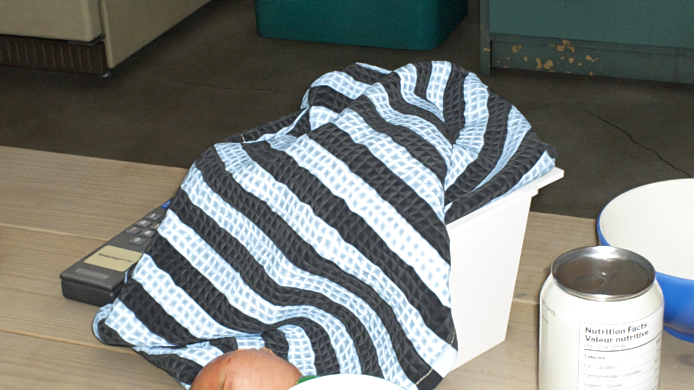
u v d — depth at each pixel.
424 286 0.772
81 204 1.113
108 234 1.063
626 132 2.319
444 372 0.779
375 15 2.727
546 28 2.491
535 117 2.396
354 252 0.797
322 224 0.808
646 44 2.436
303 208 0.821
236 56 2.751
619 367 0.717
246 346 0.853
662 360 0.868
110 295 0.947
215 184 0.873
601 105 2.431
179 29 2.920
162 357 0.866
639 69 2.492
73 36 2.547
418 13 2.692
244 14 2.991
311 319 0.857
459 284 0.834
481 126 0.887
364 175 0.808
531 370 0.864
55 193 1.135
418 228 0.778
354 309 0.826
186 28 2.923
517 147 0.848
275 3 2.797
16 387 0.875
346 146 0.825
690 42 2.405
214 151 0.898
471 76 0.932
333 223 0.804
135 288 0.878
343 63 2.685
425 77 0.911
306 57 2.726
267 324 0.848
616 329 0.707
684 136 2.293
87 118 2.490
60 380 0.880
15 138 2.421
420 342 0.779
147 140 2.385
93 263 0.974
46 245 1.051
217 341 0.874
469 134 0.881
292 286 0.827
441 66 0.922
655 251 0.942
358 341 0.829
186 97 2.561
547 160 0.842
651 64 2.480
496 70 2.612
